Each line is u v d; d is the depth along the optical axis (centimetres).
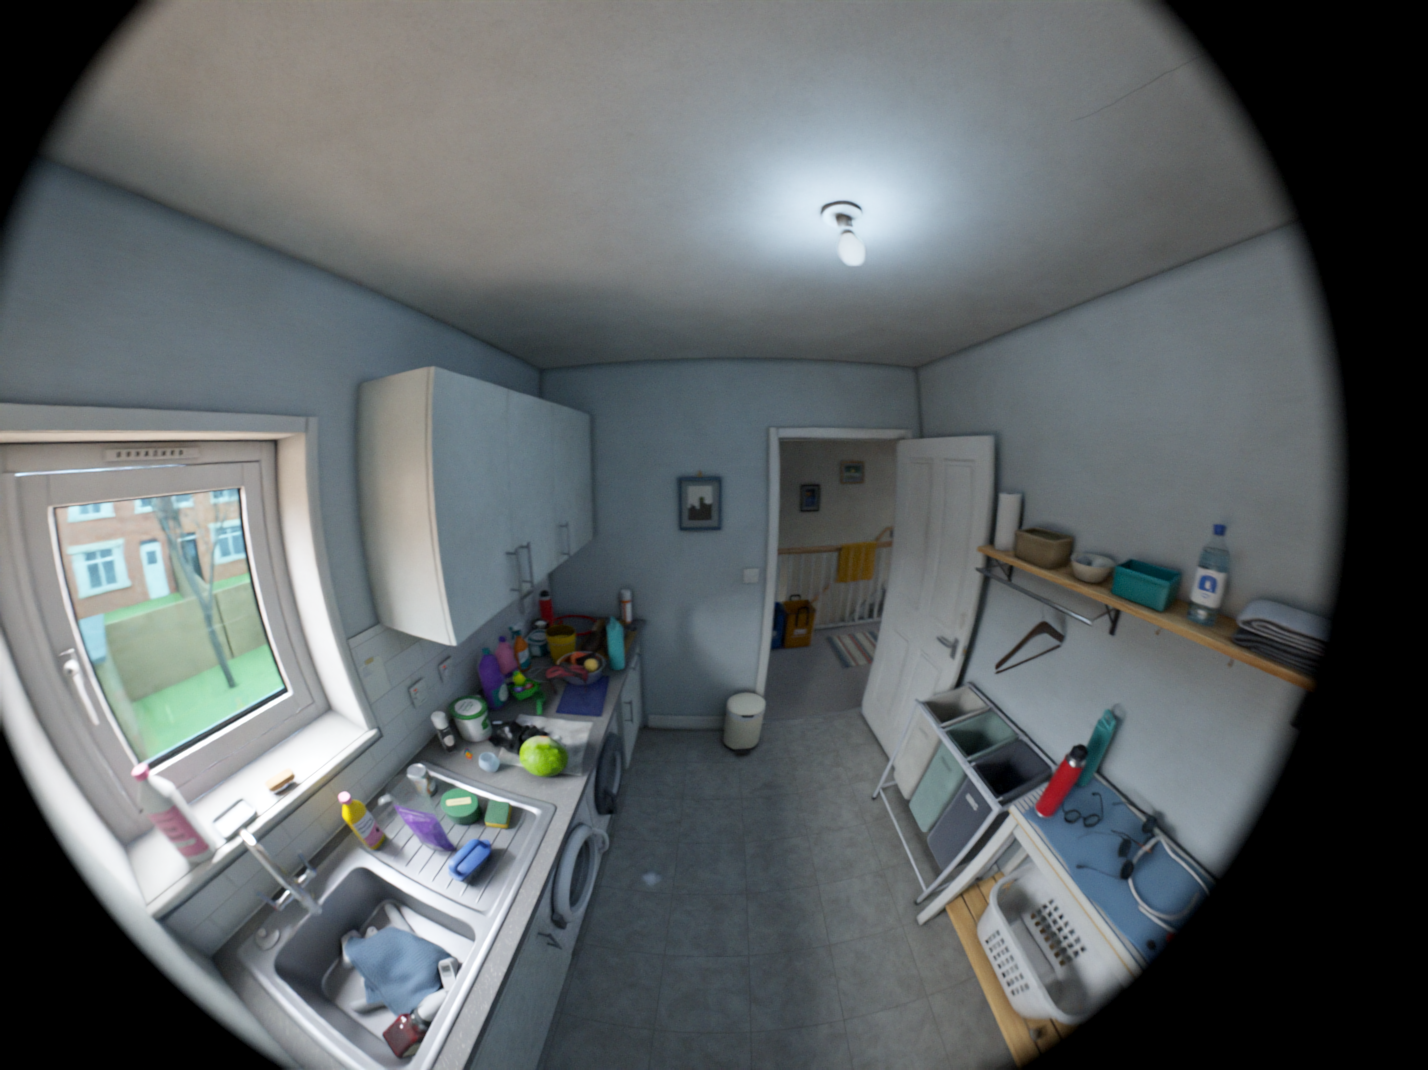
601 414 215.3
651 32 21.3
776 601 353.1
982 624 117.2
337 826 38.3
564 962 38.6
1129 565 38.2
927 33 11.6
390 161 35.2
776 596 359.3
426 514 79.4
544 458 148.7
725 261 91.1
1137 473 39.2
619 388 213.3
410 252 67.3
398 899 30.8
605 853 108.8
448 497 85.0
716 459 208.7
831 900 64.7
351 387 78.8
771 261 88.8
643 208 66.1
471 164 43.5
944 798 71.1
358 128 24.7
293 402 58.1
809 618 318.4
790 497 446.3
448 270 81.9
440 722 87.5
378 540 82.4
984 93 15.7
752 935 56.3
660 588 216.3
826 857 90.6
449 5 11.7
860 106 28.8
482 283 94.5
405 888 30.6
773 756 178.6
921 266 73.9
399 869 35.6
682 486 210.1
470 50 19.4
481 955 20.4
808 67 24.2
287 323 52.0
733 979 36.5
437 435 80.5
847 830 103.9
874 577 435.7
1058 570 65.8
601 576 220.3
